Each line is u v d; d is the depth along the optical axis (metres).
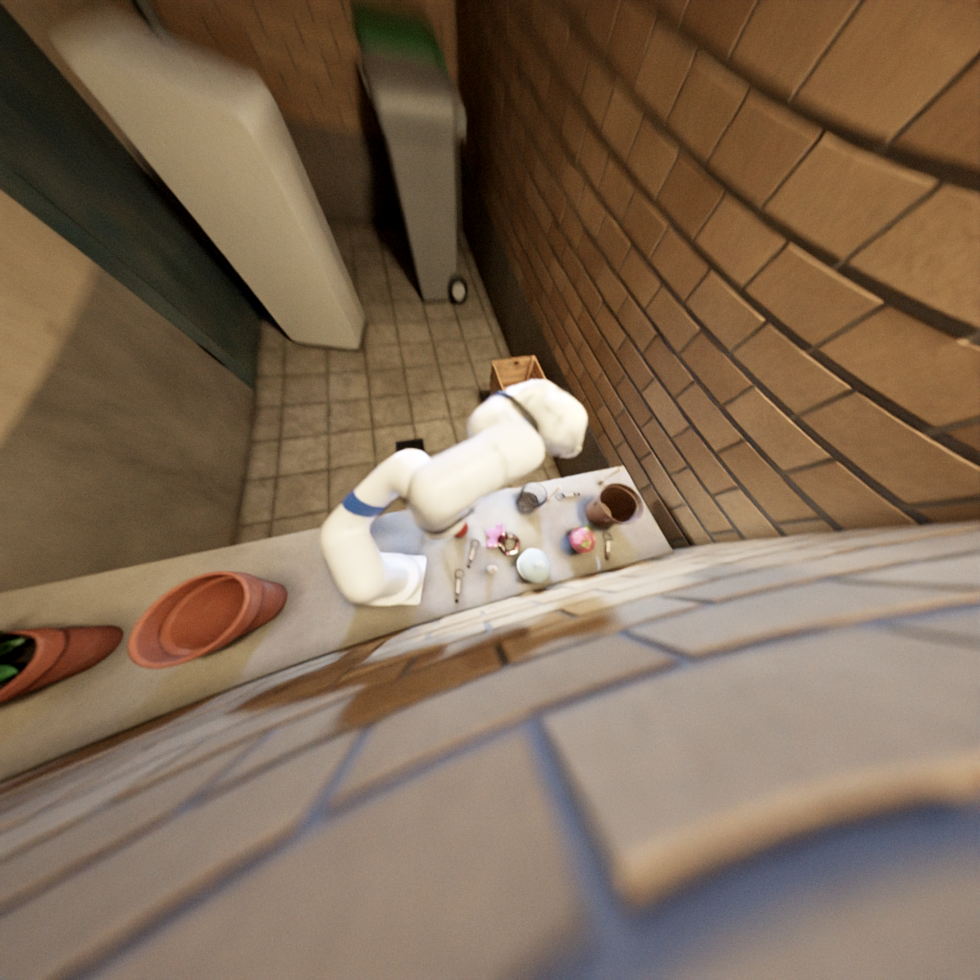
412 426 1.648
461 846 0.084
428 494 0.237
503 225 1.746
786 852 0.072
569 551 0.691
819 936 0.059
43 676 0.477
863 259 0.474
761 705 0.108
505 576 0.648
